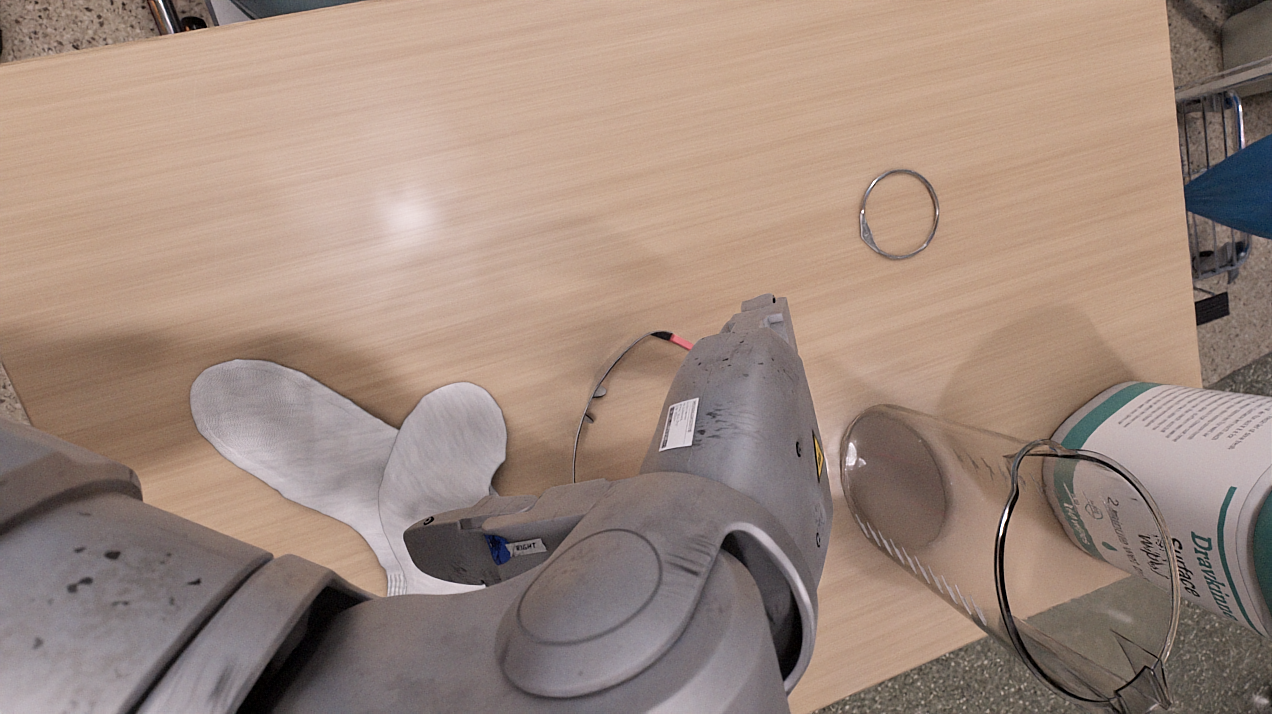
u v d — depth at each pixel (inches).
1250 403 13.23
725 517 4.33
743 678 3.08
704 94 12.97
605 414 13.37
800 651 4.87
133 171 10.84
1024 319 15.55
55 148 10.55
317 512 12.28
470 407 12.60
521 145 12.27
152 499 11.58
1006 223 15.07
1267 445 12.00
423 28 11.60
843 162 13.88
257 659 3.05
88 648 2.75
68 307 10.88
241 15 22.42
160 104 10.81
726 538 5.05
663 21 12.58
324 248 11.69
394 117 11.68
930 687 59.81
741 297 13.74
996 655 61.19
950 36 14.09
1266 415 12.65
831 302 14.26
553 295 12.79
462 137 12.00
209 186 11.14
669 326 13.45
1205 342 62.16
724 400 5.76
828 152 13.77
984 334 15.33
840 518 15.07
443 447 12.56
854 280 14.33
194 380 11.48
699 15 12.73
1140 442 14.00
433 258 12.16
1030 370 15.79
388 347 12.18
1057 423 16.21
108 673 2.73
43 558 2.93
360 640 3.81
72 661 2.70
